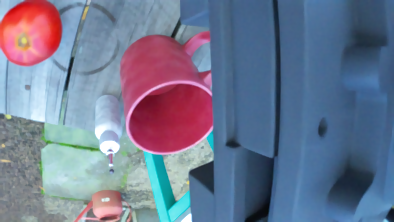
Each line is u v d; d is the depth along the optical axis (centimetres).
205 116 23.2
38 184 141.1
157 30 24.6
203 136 22.5
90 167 145.8
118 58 25.1
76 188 154.9
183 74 18.6
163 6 23.1
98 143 135.5
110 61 25.0
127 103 18.8
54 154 129.5
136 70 20.2
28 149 120.6
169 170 172.4
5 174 125.3
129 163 154.4
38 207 157.1
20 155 120.9
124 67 22.7
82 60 23.8
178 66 19.6
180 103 27.1
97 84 26.2
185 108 26.2
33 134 115.9
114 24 22.6
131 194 178.1
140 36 24.4
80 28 92.4
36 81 23.1
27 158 124.3
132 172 161.1
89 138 131.0
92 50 23.5
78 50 22.9
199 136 22.9
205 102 23.3
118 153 145.5
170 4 23.2
